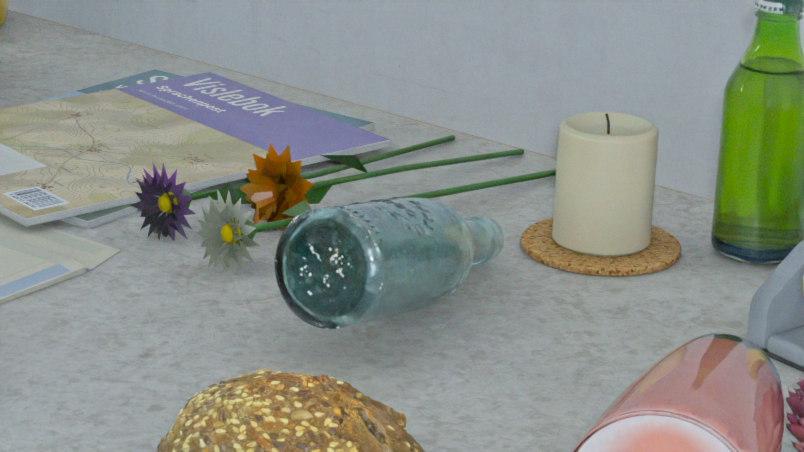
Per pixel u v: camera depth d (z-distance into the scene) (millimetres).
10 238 1121
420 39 1912
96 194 1187
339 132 1327
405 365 982
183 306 1047
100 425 905
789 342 996
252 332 1016
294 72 2037
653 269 1117
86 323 1021
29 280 1064
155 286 1074
